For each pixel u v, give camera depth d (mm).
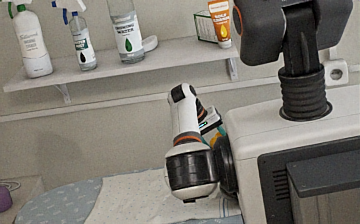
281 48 1046
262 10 944
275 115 1055
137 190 1847
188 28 1906
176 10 1886
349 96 1069
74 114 2075
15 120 2109
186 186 1068
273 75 1941
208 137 2058
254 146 971
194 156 1073
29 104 2077
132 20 1710
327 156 953
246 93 1977
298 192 881
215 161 1079
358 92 1078
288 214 1011
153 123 2058
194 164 1070
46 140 2130
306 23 965
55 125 2101
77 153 2139
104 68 1764
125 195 1834
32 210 1865
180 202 1732
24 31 1754
